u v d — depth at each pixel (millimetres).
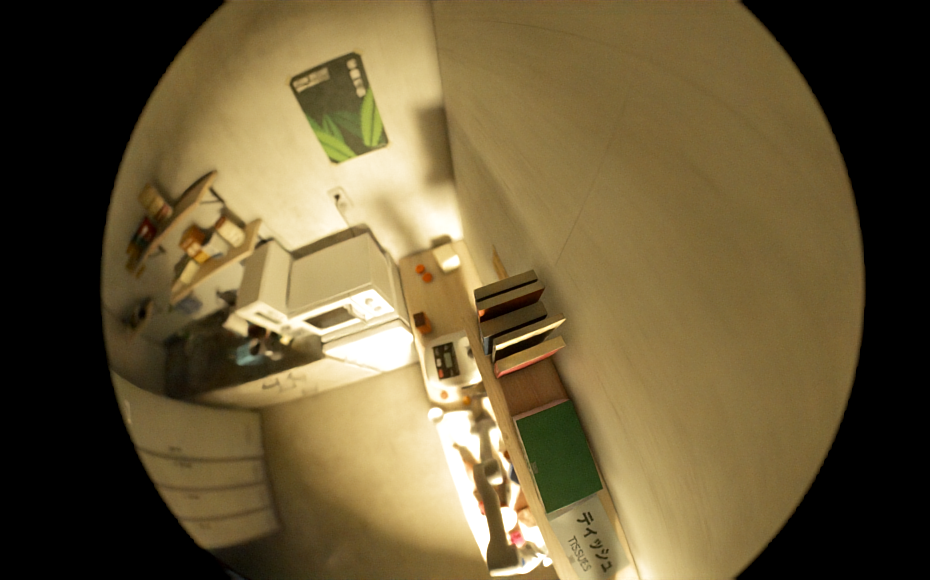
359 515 1200
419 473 1388
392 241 1249
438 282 1310
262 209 744
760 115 51
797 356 61
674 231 143
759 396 89
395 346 1261
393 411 1602
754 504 63
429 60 570
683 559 129
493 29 241
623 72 122
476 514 764
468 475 814
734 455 104
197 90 237
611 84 138
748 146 68
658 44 83
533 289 371
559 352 459
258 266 769
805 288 55
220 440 958
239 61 279
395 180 933
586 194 229
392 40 474
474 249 1159
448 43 431
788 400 63
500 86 307
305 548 960
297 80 448
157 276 564
